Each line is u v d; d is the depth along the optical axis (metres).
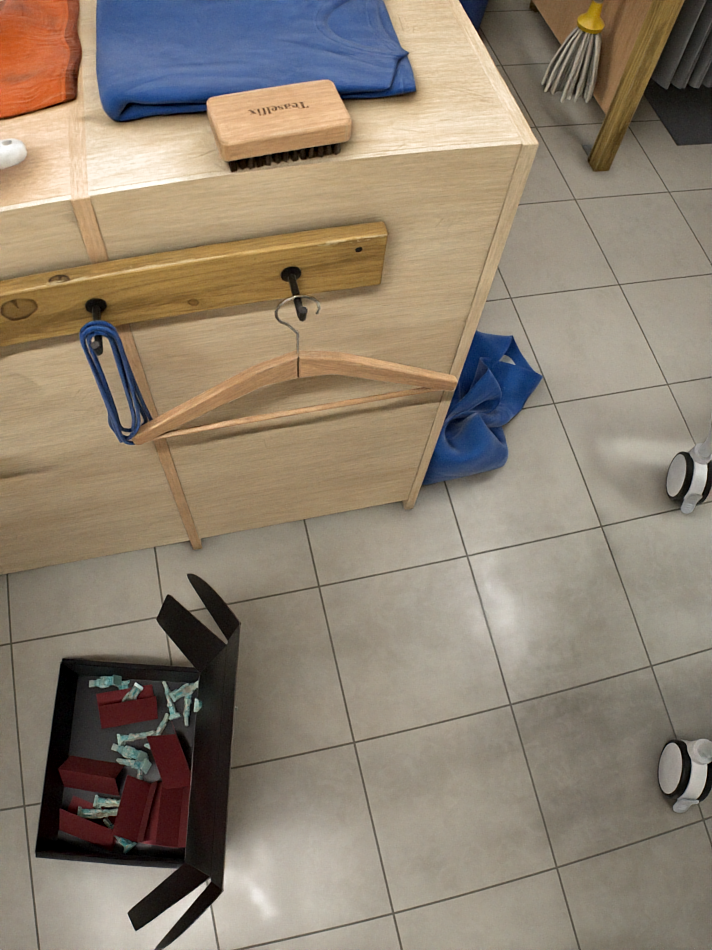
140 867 1.181
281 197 0.678
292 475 1.231
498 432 1.539
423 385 0.924
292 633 1.371
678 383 1.656
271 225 0.708
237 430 1.057
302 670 1.342
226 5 0.730
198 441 1.060
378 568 1.433
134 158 0.644
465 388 1.587
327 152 0.651
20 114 0.665
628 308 1.744
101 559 1.414
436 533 1.470
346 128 0.622
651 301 1.759
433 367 1.019
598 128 2.037
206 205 0.666
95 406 0.920
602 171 1.955
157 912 0.875
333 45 0.711
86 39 0.723
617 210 1.891
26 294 0.679
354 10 0.746
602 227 1.859
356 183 0.682
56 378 0.848
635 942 1.156
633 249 1.832
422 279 0.837
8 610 1.360
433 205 0.730
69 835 1.194
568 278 1.774
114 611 1.372
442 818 1.239
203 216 0.677
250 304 0.811
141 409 0.849
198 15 0.721
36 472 1.032
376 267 0.764
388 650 1.365
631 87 1.698
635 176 1.956
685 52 1.713
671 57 1.715
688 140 2.039
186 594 1.393
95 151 0.647
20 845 1.183
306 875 1.189
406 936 1.153
